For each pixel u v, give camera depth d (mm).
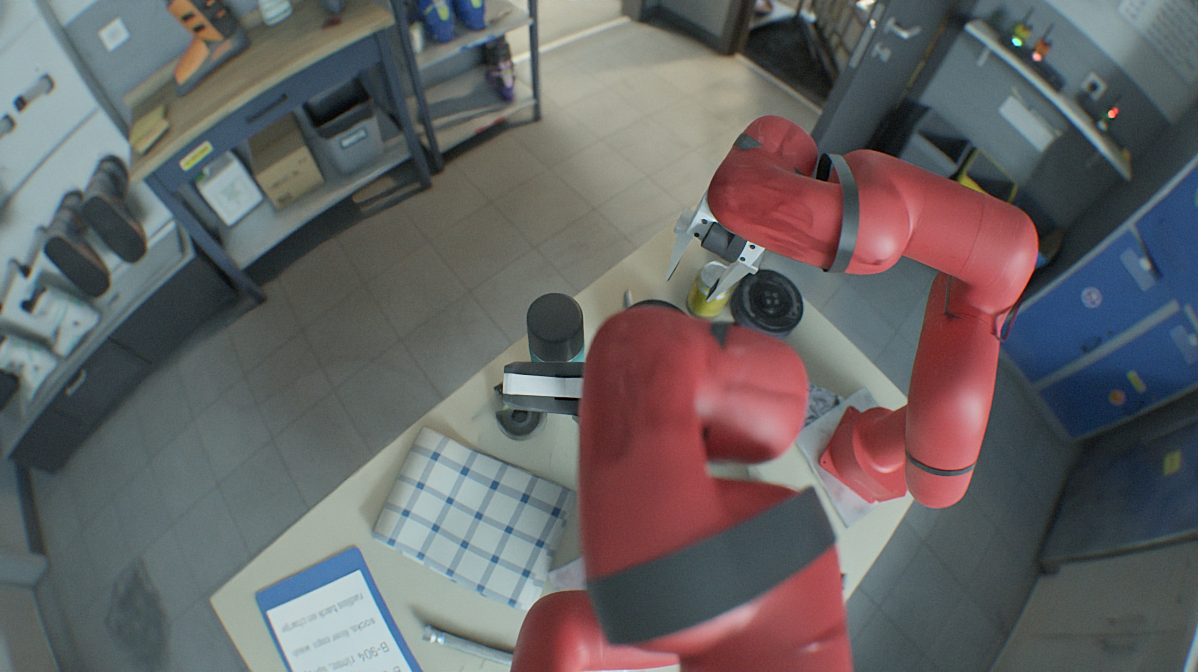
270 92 1046
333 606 569
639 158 2001
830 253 341
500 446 709
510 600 603
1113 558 901
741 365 224
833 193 320
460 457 681
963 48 1393
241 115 1022
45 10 451
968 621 1210
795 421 232
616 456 187
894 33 1032
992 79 1371
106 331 1092
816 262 360
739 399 220
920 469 405
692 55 2429
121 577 1024
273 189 1423
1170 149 741
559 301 540
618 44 2425
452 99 1939
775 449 231
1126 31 748
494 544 637
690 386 205
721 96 2264
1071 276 1201
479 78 2017
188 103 954
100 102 805
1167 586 586
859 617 1238
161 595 1042
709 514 166
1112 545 921
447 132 1838
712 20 2342
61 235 728
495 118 1888
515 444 712
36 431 934
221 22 921
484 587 607
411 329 1580
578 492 213
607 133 2061
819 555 173
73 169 830
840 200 317
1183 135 669
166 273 1211
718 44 2422
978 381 310
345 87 1476
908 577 1295
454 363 1538
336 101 1490
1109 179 1136
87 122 788
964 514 1394
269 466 1320
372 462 679
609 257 1760
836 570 177
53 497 1068
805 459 728
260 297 1549
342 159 1506
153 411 1334
